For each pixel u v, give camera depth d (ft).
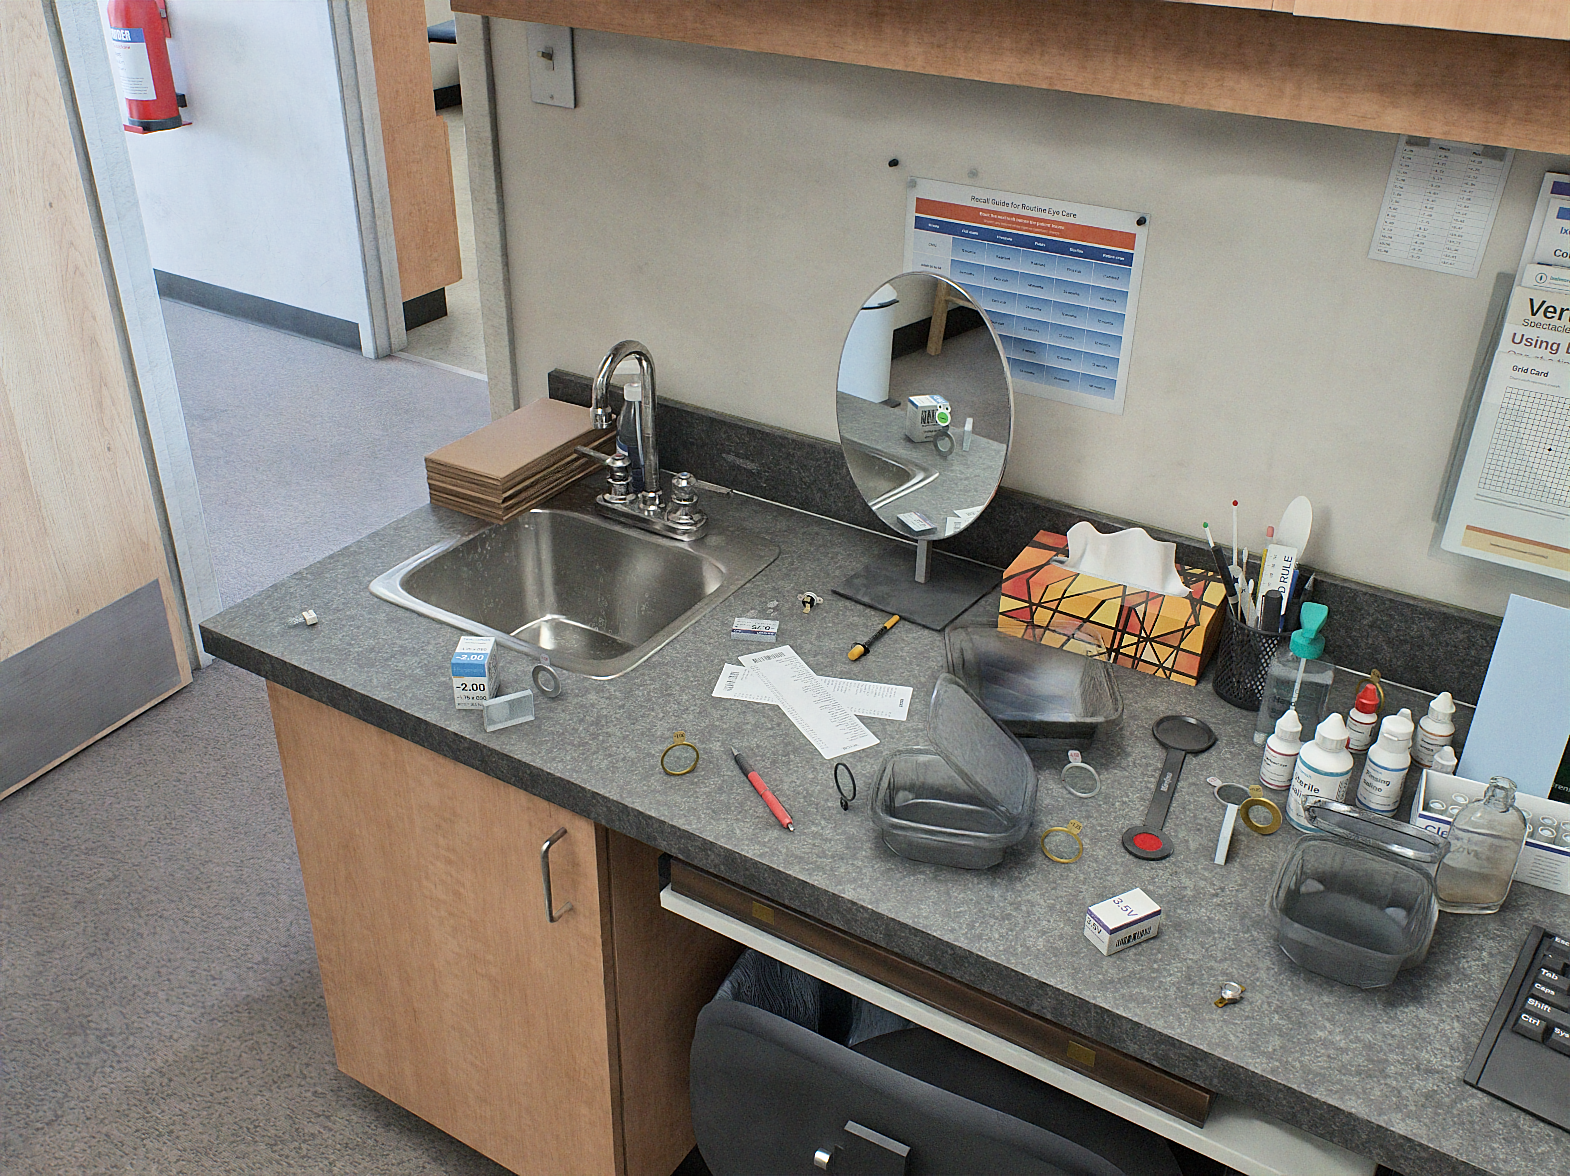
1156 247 5.037
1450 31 3.853
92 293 8.292
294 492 12.218
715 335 6.203
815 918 4.511
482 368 14.726
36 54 7.649
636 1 5.119
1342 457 5.002
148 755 9.027
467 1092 5.965
